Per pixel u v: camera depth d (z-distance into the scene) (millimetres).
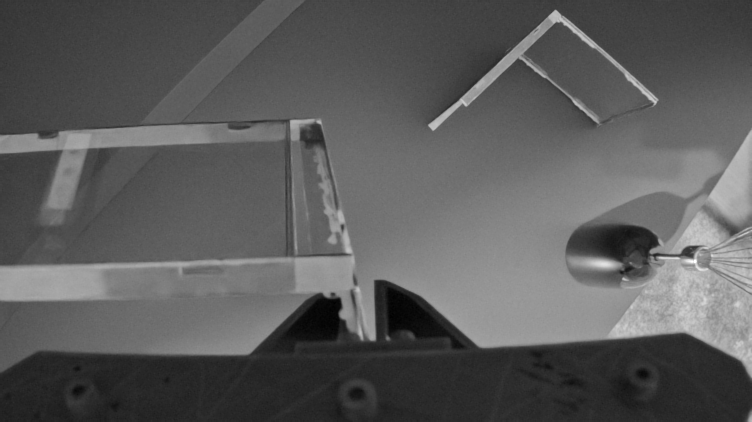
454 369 78
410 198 543
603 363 77
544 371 77
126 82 508
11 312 481
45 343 485
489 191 554
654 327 1480
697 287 1507
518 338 552
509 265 554
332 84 537
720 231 1528
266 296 519
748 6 620
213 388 75
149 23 513
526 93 565
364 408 70
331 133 534
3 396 73
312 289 112
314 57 535
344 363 79
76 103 500
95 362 79
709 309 1511
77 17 502
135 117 508
